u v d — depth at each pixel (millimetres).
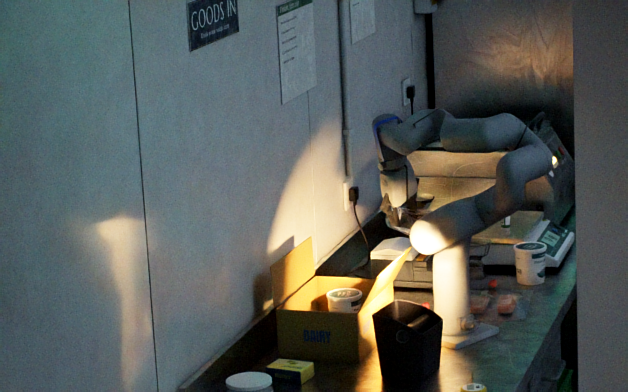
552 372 4479
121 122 3478
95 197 3367
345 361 4202
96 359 3387
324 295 4508
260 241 4307
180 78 3775
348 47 5012
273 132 4384
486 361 4159
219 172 4019
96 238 3375
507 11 5770
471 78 5863
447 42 5860
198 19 3860
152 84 3626
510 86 5827
